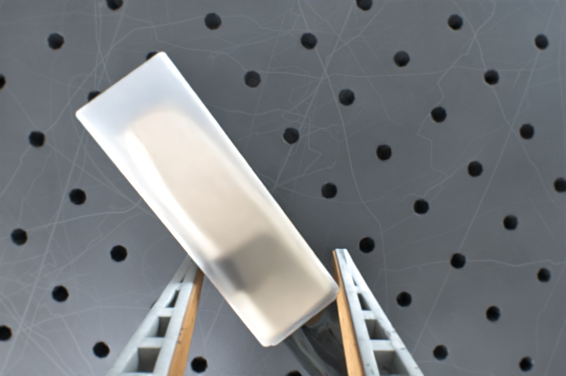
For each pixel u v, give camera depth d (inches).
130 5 6.70
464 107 7.07
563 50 7.18
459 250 7.09
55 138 6.65
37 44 6.62
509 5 7.11
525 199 7.16
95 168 6.69
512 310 7.16
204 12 6.78
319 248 6.94
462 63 7.06
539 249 7.18
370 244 7.27
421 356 7.07
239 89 6.83
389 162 7.00
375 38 6.96
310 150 6.91
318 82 6.91
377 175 6.99
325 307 6.04
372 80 6.97
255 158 6.86
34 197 6.64
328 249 6.95
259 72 6.85
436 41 7.03
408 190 7.03
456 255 7.41
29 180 6.63
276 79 6.87
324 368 6.08
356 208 6.97
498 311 7.22
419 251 7.05
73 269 6.69
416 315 7.06
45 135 6.64
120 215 6.73
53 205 6.66
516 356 7.18
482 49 7.08
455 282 7.09
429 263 7.06
